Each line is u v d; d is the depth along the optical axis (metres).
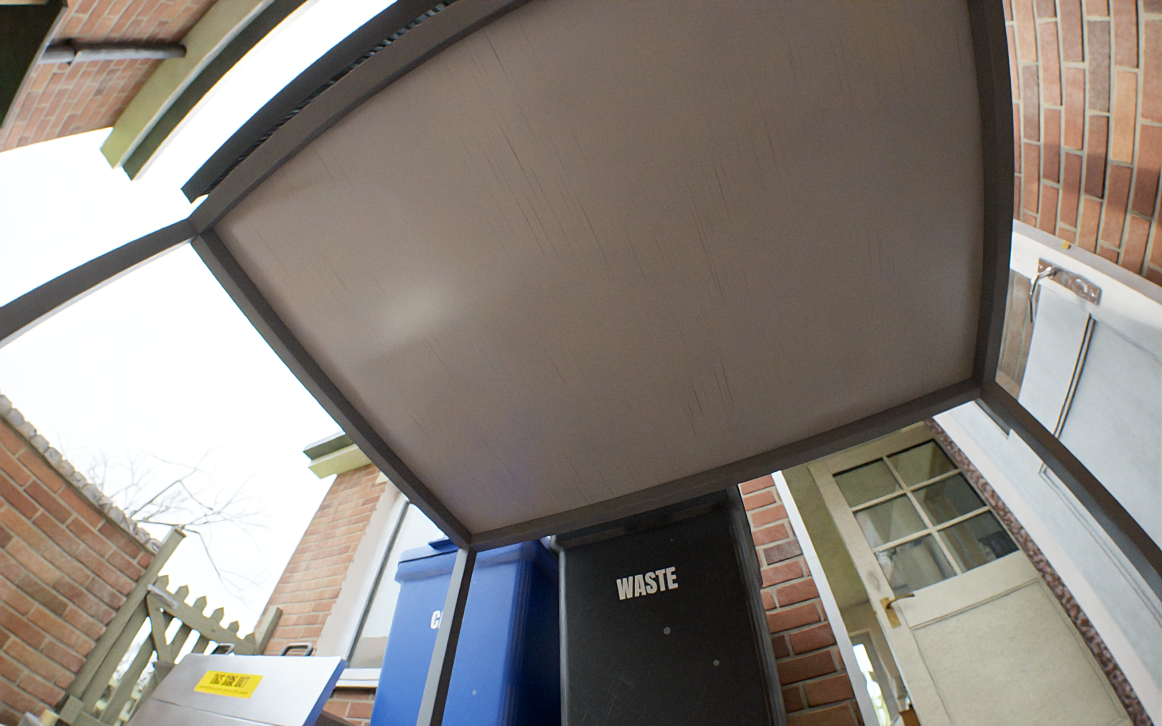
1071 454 0.450
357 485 2.810
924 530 1.742
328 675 0.846
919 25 0.360
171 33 1.312
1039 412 0.870
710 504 0.895
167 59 1.446
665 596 0.800
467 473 0.808
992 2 0.306
